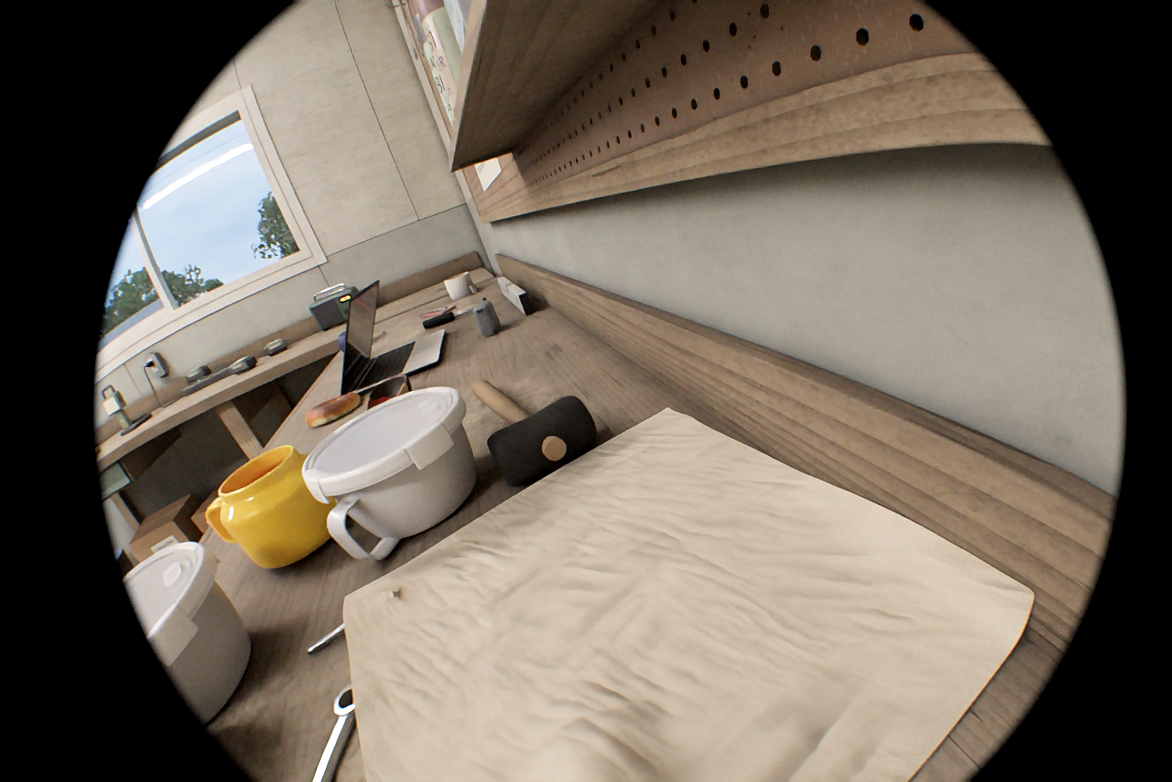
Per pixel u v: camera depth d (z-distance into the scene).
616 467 0.414
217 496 2.129
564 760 0.194
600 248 0.615
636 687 0.230
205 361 2.155
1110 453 0.137
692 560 0.292
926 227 0.183
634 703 0.221
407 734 0.238
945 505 0.211
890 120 0.146
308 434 0.791
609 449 0.445
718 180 0.310
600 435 0.478
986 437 0.191
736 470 0.362
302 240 2.130
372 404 0.740
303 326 2.266
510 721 0.232
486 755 0.218
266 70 1.787
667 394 0.515
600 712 0.215
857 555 0.259
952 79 0.118
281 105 1.881
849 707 0.190
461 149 0.531
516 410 0.513
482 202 1.431
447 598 0.329
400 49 1.976
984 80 0.107
